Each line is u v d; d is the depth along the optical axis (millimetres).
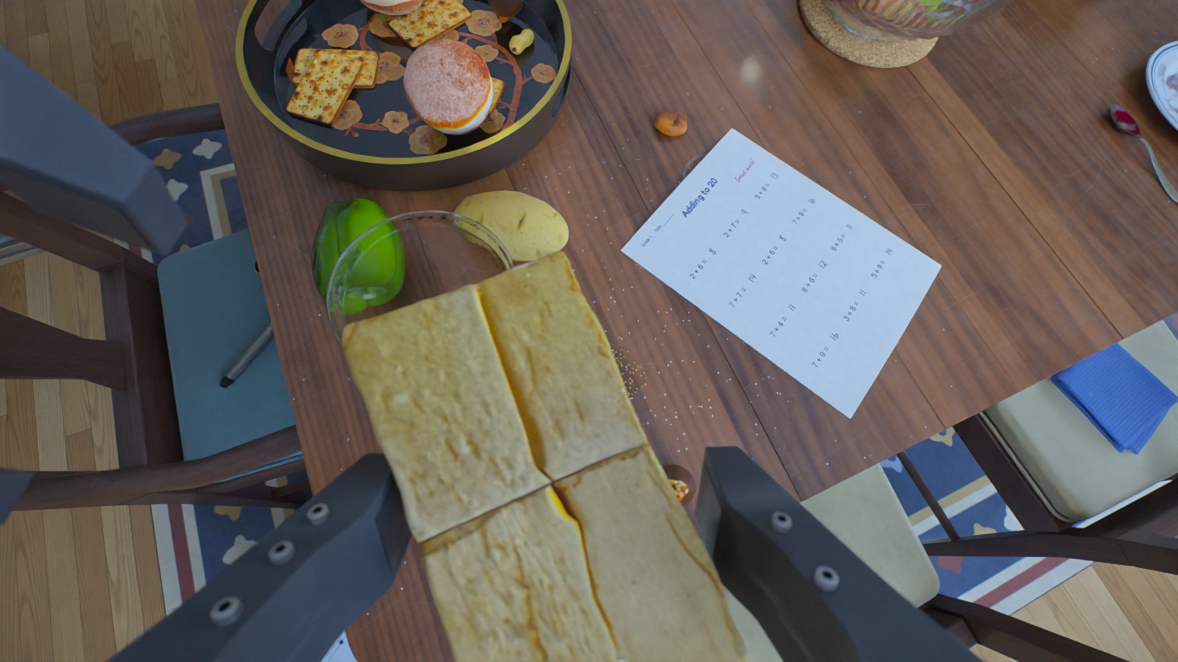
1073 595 1126
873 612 79
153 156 1325
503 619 100
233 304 723
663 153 513
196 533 1029
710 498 114
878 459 420
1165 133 579
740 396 430
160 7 1508
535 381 115
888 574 665
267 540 91
